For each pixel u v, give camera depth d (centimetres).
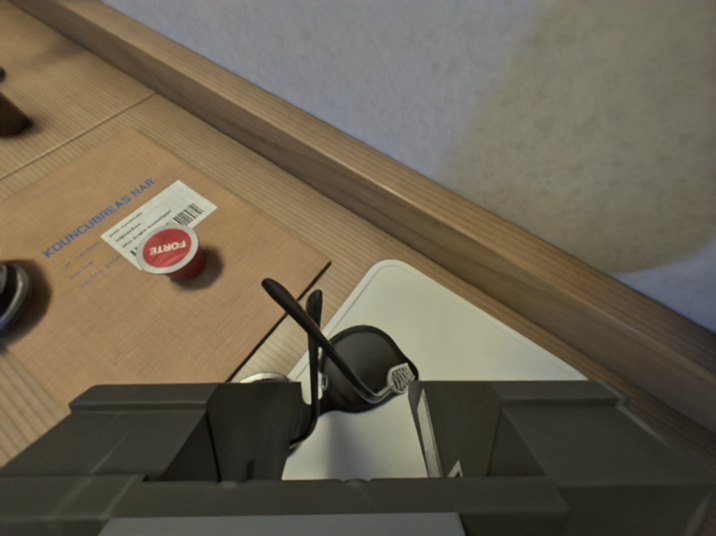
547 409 5.0
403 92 16.2
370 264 22.0
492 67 12.7
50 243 20.8
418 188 19.2
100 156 24.8
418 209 18.7
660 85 10.1
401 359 18.1
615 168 12.8
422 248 21.9
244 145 26.8
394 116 17.8
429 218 18.7
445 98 15.0
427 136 17.4
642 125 11.2
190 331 18.5
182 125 27.7
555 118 12.7
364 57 16.0
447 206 18.7
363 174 19.5
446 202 18.8
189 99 26.4
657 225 13.5
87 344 17.8
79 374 17.0
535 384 5.4
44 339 17.8
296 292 20.1
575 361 19.5
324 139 20.8
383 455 16.3
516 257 17.2
